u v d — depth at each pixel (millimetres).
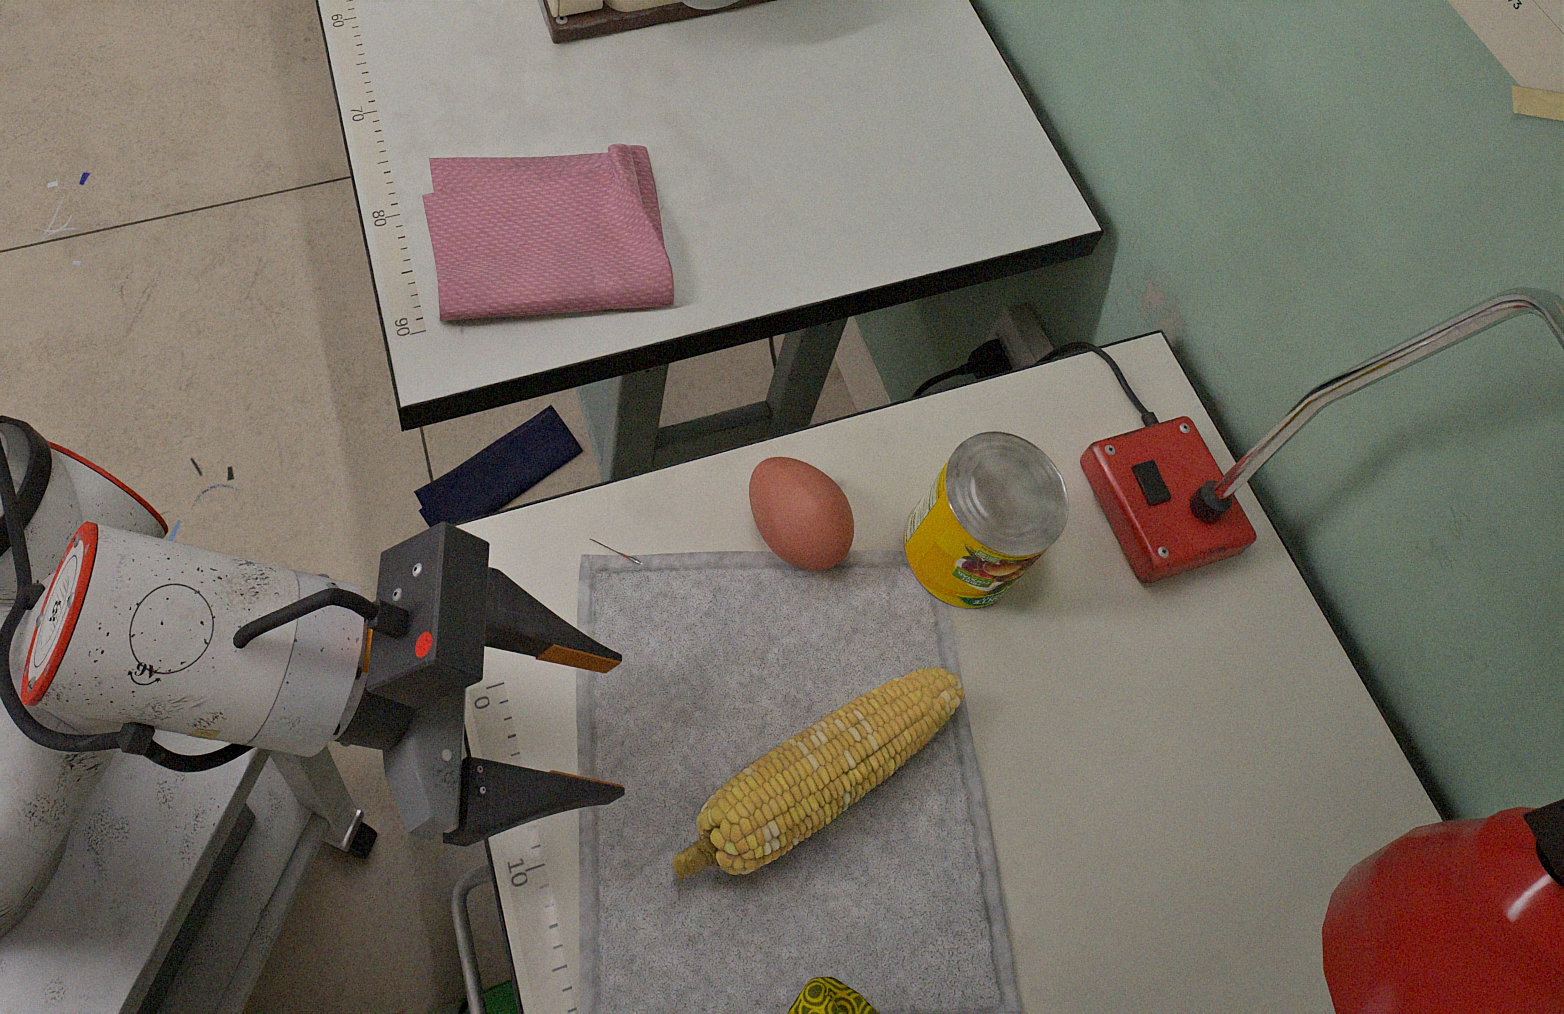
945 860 813
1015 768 848
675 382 1807
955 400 999
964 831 823
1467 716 835
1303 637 908
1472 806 846
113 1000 904
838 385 1817
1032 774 847
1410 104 788
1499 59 722
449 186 1083
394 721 684
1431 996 499
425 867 1448
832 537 880
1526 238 728
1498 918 484
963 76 1188
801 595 904
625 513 933
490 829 681
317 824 1289
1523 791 803
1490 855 496
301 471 1704
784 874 804
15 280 1844
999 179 1122
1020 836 825
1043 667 886
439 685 638
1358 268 854
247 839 1265
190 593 648
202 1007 1185
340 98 1135
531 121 1132
